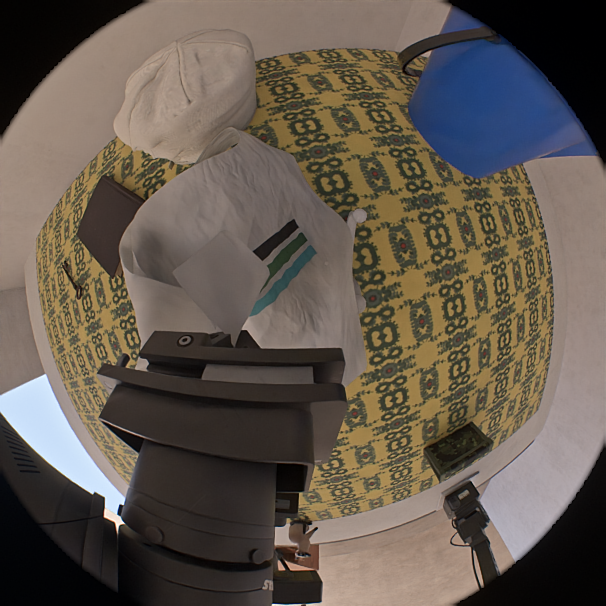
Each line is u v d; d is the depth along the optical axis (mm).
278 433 55
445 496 324
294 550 1044
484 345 278
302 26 217
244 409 62
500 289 263
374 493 333
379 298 280
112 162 268
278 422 58
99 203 257
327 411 64
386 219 265
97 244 268
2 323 373
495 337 275
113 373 63
